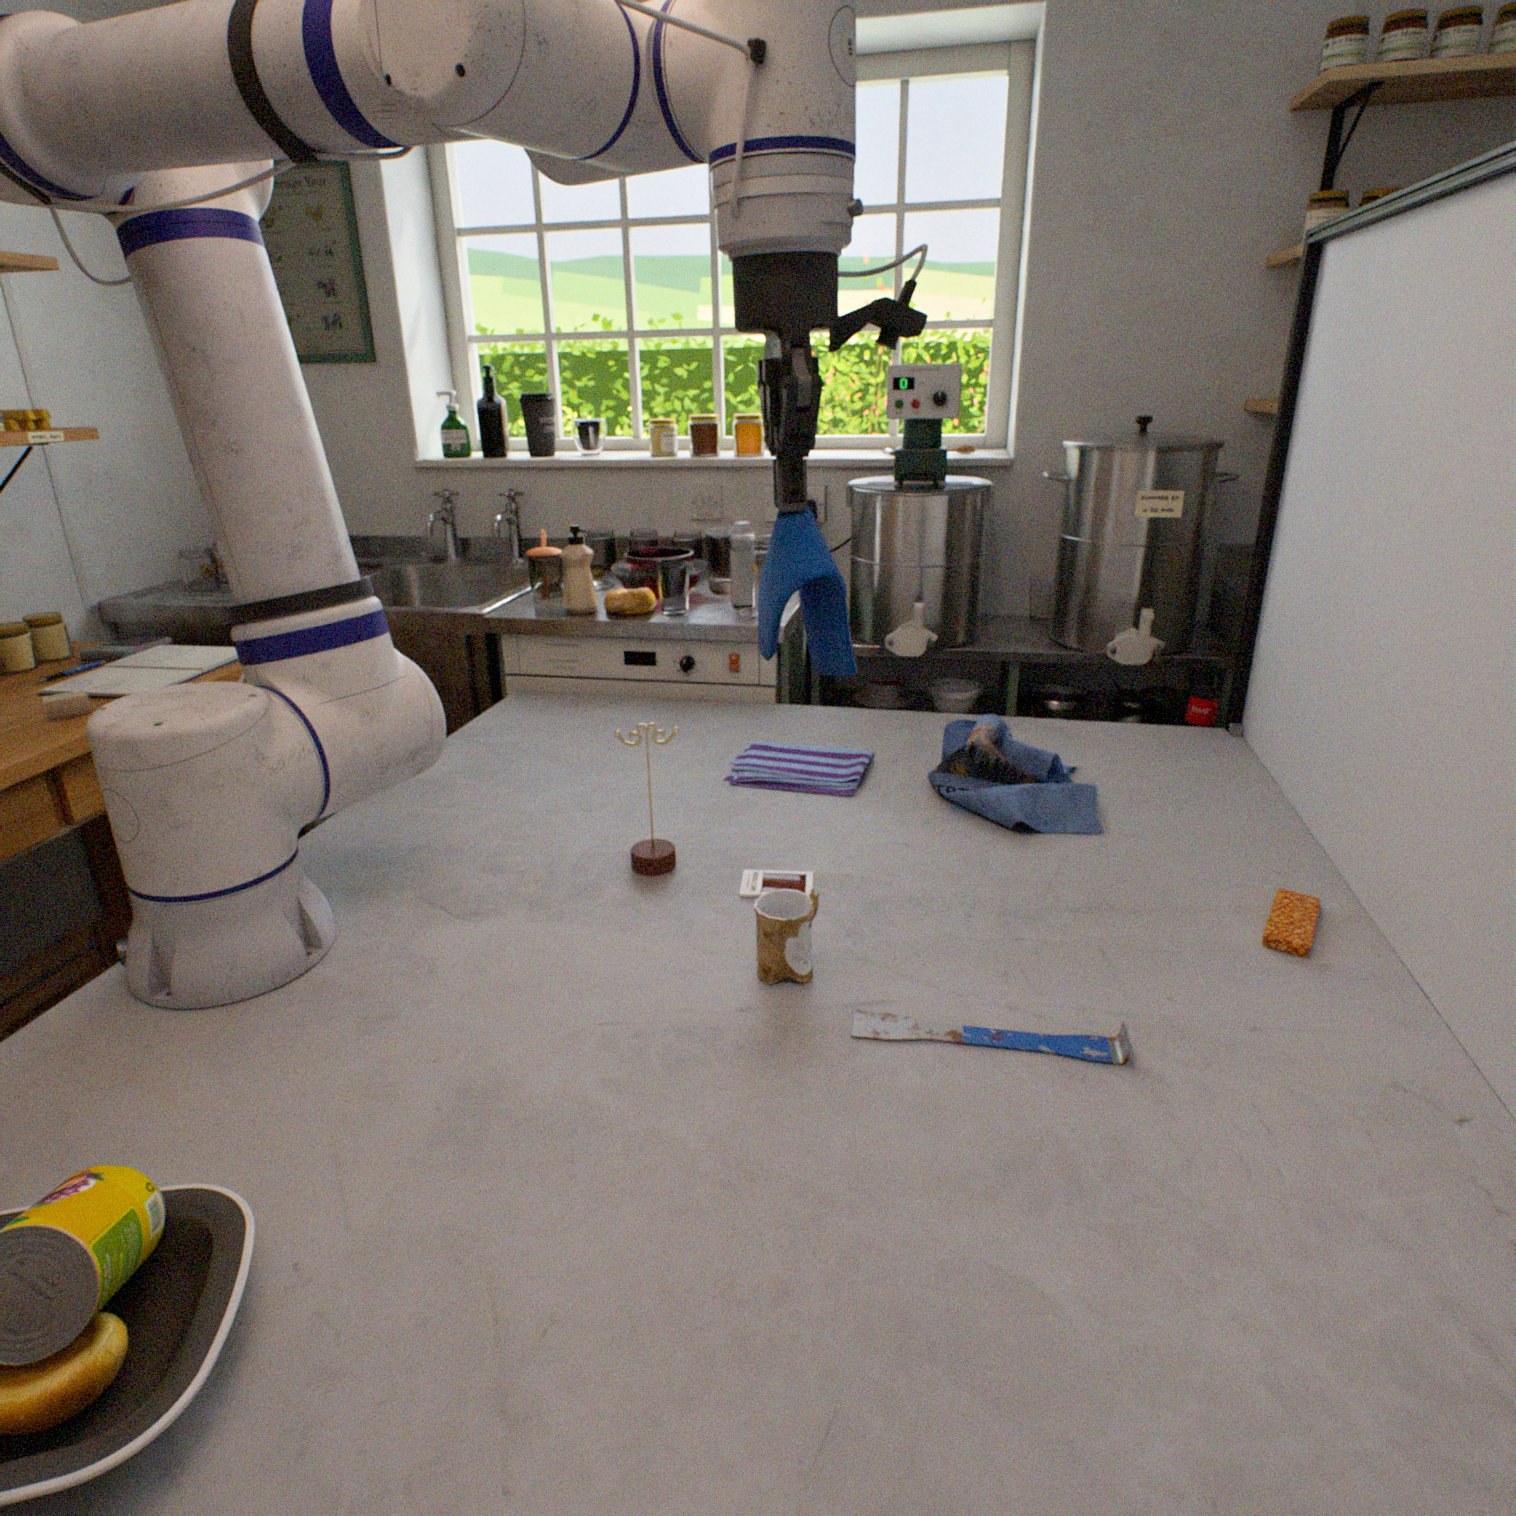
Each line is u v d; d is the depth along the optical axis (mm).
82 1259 563
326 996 967
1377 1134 763
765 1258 669
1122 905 1097
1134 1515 514
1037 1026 898
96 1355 566
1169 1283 643
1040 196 2056
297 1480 540
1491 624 855
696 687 1958
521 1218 705
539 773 1502
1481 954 837
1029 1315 624
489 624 1981
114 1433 527
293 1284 658
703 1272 659
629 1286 650
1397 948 994
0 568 1970
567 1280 656
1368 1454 540
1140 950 1011
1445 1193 707
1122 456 1869
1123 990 947
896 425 2511
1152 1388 577
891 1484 531
